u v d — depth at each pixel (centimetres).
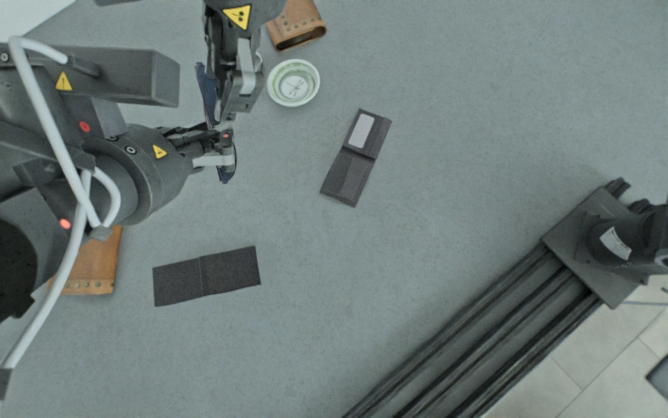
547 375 114.4
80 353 47.9
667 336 114.4
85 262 48.3
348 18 59.3
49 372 47.6
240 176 53.1
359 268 47.8
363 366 44.4
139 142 23.0
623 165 48.4
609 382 112.3
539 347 41.4
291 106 53.3
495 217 48.0
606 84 51.9
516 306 44.7
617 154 48.9
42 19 64.8
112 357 47.4
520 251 46.5
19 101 15.7
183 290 48.5
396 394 41.4
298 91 55.3
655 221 34.9
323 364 44.9
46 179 17.5
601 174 48.4
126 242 51.8
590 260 42.6
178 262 49.6
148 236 51.7
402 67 55.8
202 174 53.7
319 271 48.1
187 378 45.8
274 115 55.4
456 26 57.0
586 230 43.6
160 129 31.2
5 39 63.5
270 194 51.9
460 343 44.1
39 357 48.3
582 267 42.9
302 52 58.2
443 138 51.9
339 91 55.6
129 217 24.3
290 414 43.6
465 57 55.3
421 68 55.4
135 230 52.2
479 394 41.0
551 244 43.9
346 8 59.9
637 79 51.7
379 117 53.0
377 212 49.7
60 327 49.2
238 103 27.0
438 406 42.4
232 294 48.3
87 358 47.7
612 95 51.4
